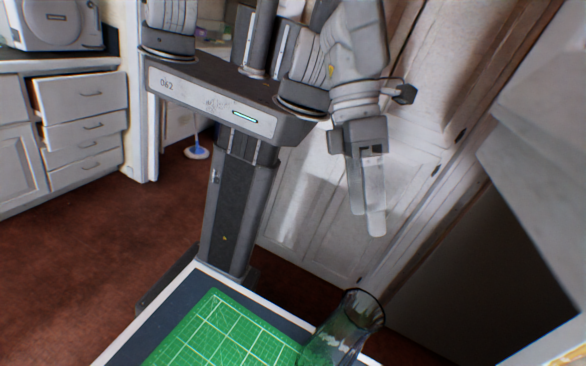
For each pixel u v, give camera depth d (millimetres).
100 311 1240
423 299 1404
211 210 1125
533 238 165
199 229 1807
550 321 1205
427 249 1317
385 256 1438
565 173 164
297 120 580
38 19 1199
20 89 1219
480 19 913
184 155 2480
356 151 331
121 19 1466
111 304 1277
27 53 1258
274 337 511
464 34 945
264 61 727
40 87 1212
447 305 1367
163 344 450
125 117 1725
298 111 586
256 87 657
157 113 1774
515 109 213
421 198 1281
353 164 434
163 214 1826
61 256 1397
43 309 1183
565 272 136
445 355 1520
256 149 915
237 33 764
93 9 1362
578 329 383
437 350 1525
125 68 1605
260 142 897
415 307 1447
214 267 1296
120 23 1480
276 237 1715
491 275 1210
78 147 1595
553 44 202
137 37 1463
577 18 188
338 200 1428
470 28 932
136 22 1422
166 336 464
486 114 1017
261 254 1782
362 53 214
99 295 1295
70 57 1365
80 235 1525
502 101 241
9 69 1141
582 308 121
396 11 990
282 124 572
